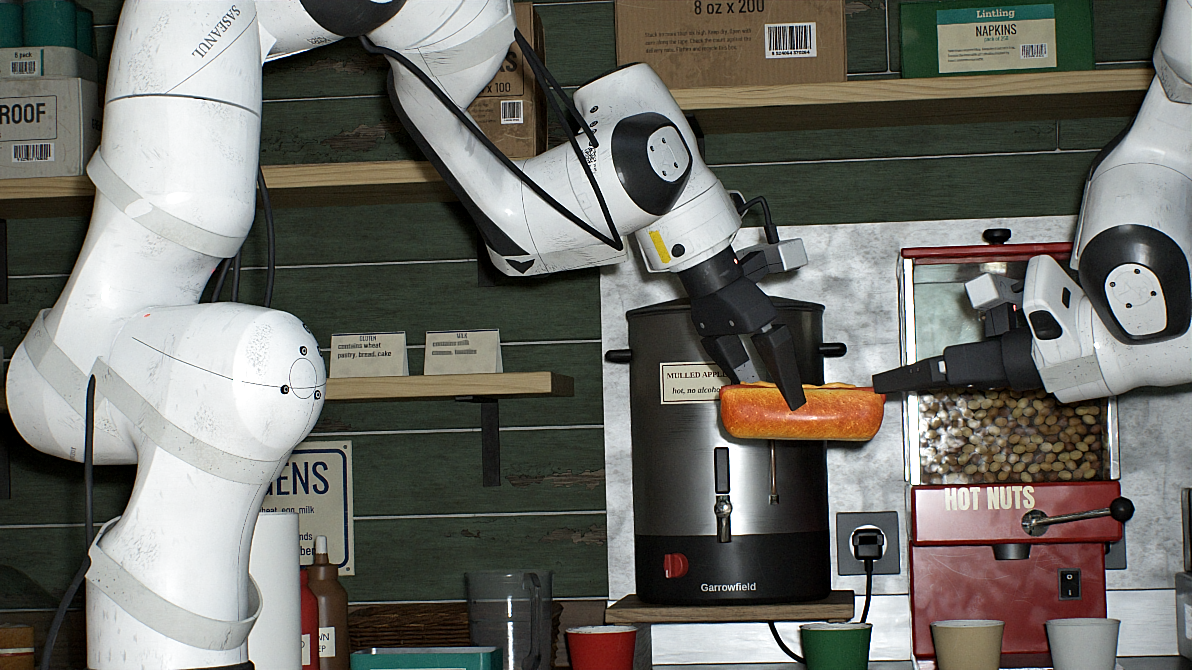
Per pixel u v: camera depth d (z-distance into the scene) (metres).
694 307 2.136
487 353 3.117
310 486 3.315
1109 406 2.698
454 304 3.307
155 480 1.560
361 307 3.321
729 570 2.825
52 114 3.158
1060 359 1.980
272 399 1.542
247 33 1.647
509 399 3.292
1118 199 1.932
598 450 3.275
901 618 3.174
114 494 3.350
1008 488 2.706
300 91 3.348
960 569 2.914
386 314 3.317
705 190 2.066
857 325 3.230
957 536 2.710
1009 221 3.214
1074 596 2.891
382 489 3.306
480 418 3.295
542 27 3.262
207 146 1.609
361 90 3.338
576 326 3.285
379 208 3.326
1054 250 2.712
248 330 1.546
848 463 3.222
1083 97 3.015
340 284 3.326
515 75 3.092
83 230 3.373
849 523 3.171
